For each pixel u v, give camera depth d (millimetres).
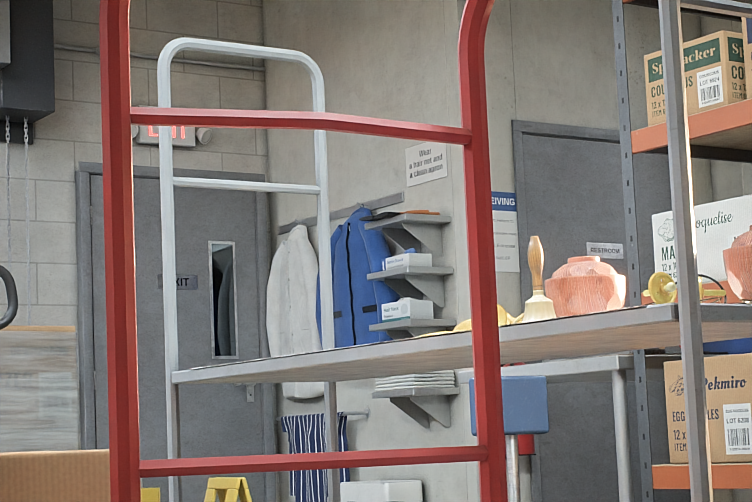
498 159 6944
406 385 6764
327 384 3406
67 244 7595
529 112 7076
